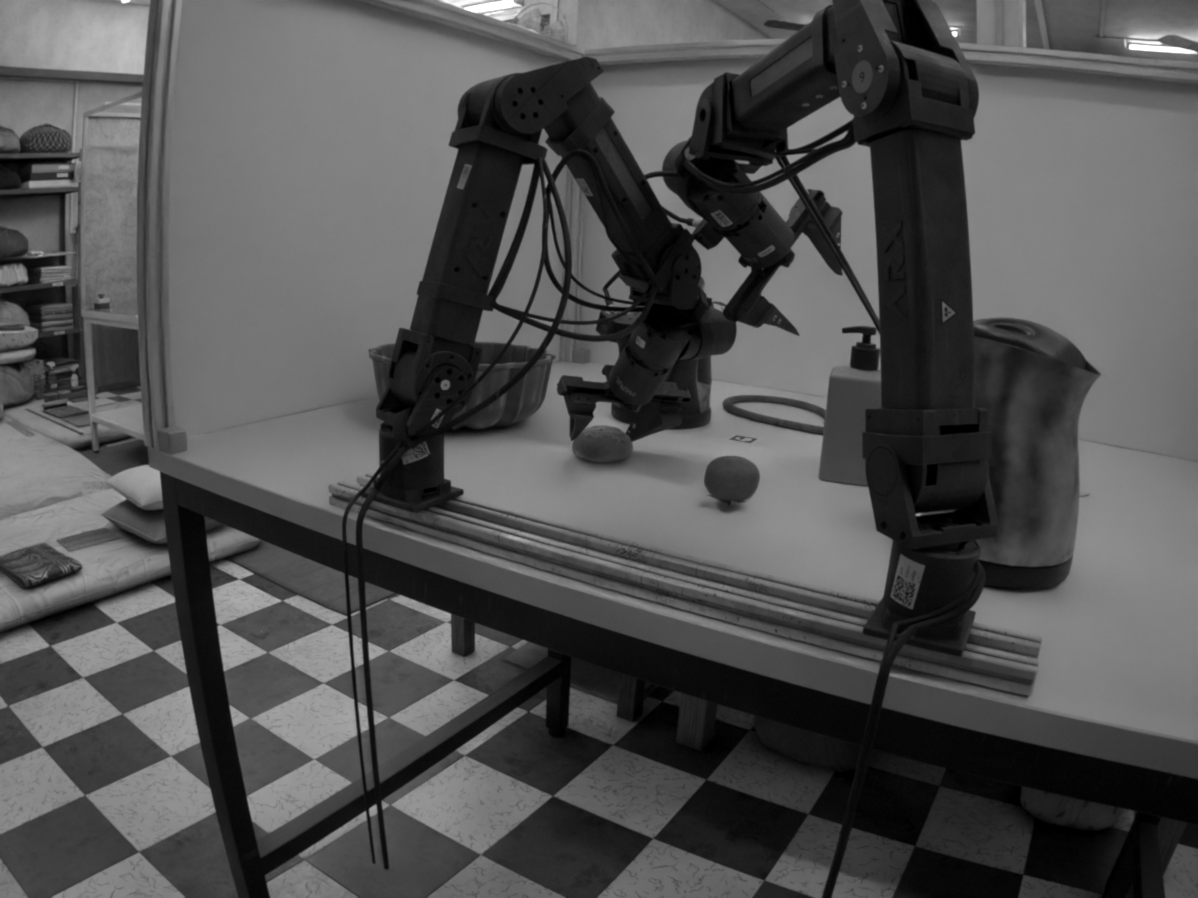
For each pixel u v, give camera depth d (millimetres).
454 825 1609
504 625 710
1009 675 491
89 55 4927
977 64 1230
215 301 1031
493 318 1552
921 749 530
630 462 1011
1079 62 1116
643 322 883
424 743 1536
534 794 1732
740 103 694
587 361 1749
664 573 632
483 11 4611
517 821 1637
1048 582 652
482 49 1376
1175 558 727
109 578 2436
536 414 1247
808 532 792
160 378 954
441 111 1325
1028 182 1232
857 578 683
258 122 1026
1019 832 1551
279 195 1086
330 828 1299
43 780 1519
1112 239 1174
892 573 535
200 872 1359
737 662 584
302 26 1044
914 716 529
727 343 937
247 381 1102
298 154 1097
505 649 2381
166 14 831
